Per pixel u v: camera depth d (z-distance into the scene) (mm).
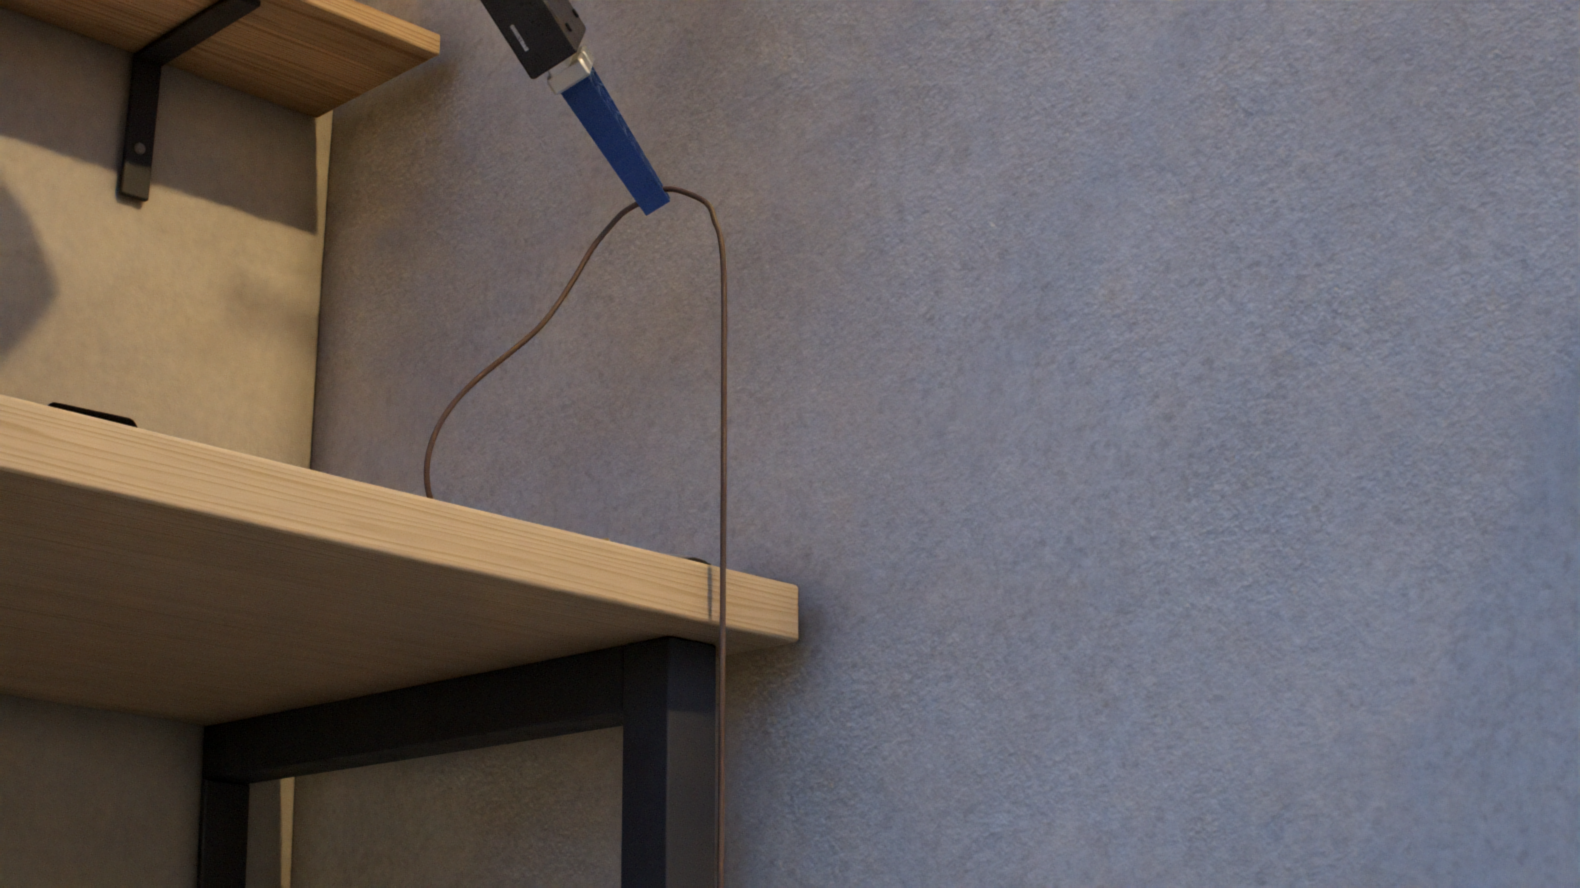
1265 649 1119
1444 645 1047
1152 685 1164
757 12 1497
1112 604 1193
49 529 1071
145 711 1587
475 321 1653
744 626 1292
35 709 1551
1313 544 1111
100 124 1685
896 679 1291
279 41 1698
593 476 1521
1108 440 1217
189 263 1722
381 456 1704
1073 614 1210
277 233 1790
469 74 1725
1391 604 1072
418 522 1134
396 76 1761
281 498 1076
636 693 1313
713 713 1317
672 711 1293
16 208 1617
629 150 1327
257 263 1769
